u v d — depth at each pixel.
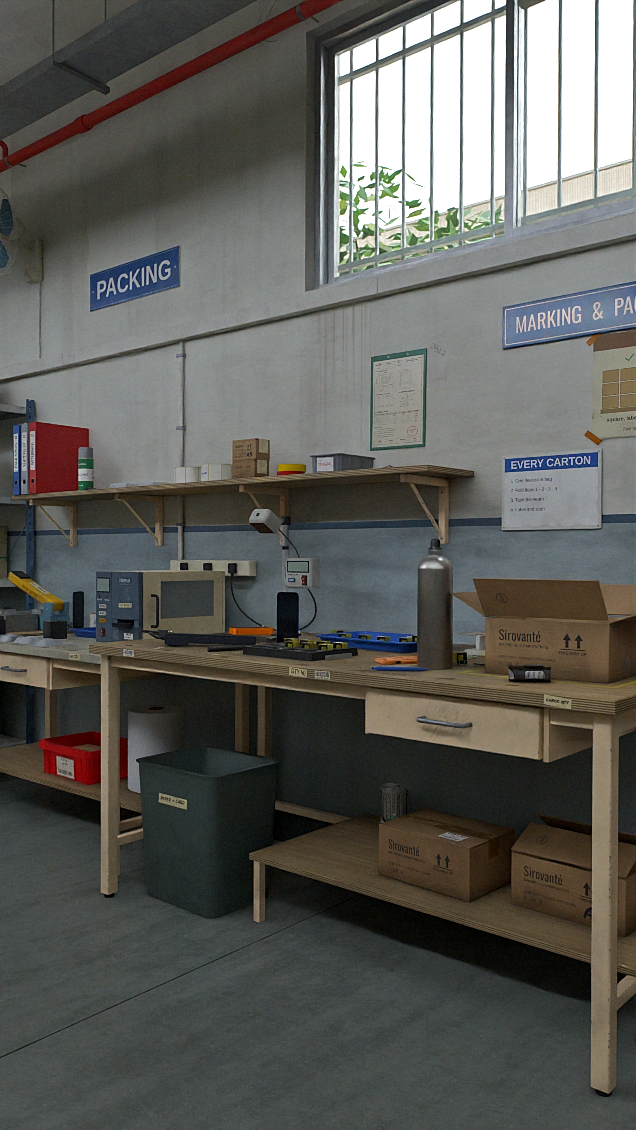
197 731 3.765
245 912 2.769
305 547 3.376
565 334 2.696
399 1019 2.132
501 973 2.370
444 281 2.972
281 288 3.448
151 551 3.951
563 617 2.061
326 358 3.306
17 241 4.414
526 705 1.931
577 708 1.822
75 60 3.412
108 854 2.872
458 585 2.951
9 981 2.315
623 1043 2.030
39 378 4.501
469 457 2.922
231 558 3.630
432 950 2.507
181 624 3.374
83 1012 2.159
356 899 2.878
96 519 4.205
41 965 2.406
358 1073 1.908
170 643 2.785
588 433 2.658
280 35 3.445
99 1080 1.880
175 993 2.255
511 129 2.888
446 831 2.459
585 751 2.673
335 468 2.981
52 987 2.284
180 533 3.797
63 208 4.363
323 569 3.320
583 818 2.678
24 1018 2.130
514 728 1.937
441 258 2.987
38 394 4.508
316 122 3.397
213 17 3.136
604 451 2.632
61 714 4.394
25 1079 1.882
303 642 2.553
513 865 2.311
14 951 2.491
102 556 4.177
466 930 2.642
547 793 2.752
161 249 3.898
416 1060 1.959
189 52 3.777
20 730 4.628
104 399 4.162
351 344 3.231
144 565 3.982
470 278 2.916
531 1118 1.758
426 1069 1.924
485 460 2.884
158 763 2.965
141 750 3.375
